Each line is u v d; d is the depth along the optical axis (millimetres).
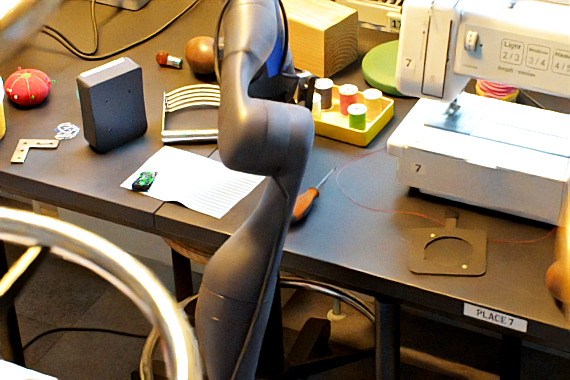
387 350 2203
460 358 3082
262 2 2045
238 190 2274
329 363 2756
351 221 2204
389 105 2393
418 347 3114
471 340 3124
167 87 2517
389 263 2123
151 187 2290
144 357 2734
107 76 2318
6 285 1166
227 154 1912
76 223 3318
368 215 2214
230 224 2210
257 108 1910
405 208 2224
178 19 2697
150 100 2487
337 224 2200
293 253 2153
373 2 2697
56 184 2308
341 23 2492
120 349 3145
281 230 1934
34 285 3325
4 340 2601
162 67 2568
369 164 2317
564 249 681
